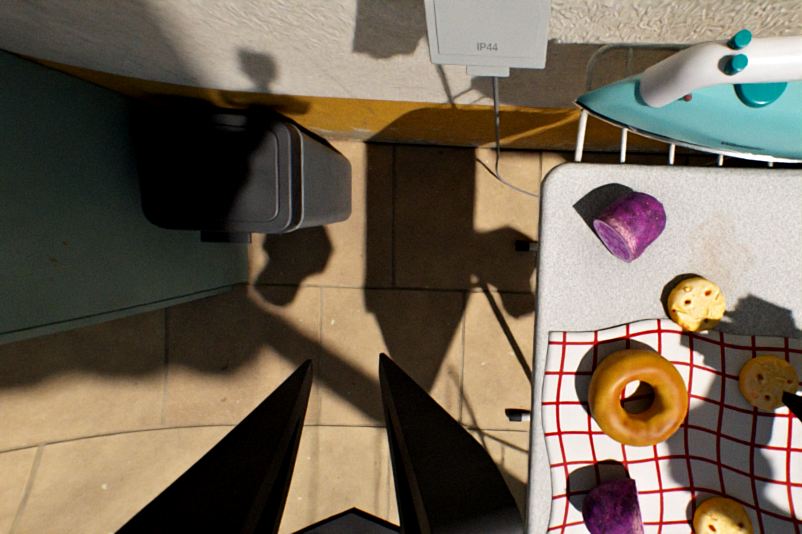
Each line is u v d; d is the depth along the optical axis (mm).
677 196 453
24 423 1369
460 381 1370
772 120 395
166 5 521
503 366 1362
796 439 475
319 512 1402
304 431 1379
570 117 895
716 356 466
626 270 460
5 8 647
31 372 1358
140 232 970
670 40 514
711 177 451
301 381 131
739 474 478
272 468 103
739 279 461
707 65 331
